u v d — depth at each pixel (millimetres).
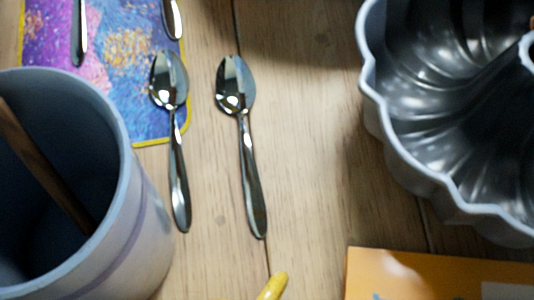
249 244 389
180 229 393
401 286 346
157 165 417
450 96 420
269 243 389
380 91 427
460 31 457
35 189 375
